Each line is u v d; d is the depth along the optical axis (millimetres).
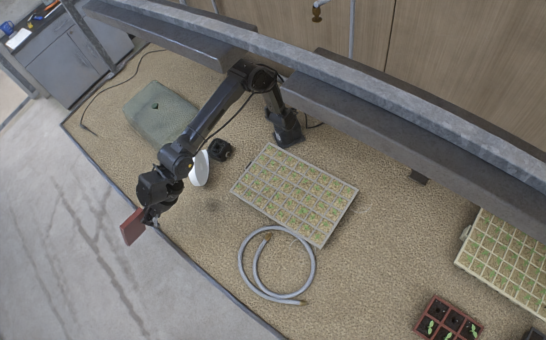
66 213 2041
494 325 668
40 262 1862
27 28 2059
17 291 1764
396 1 666
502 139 335
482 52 608
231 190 973
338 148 1044
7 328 1622
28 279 1803
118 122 1300
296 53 468
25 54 2008
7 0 2029
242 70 710
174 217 1013
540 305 620
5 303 1725
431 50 708
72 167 2262
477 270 715
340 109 430
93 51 2515
